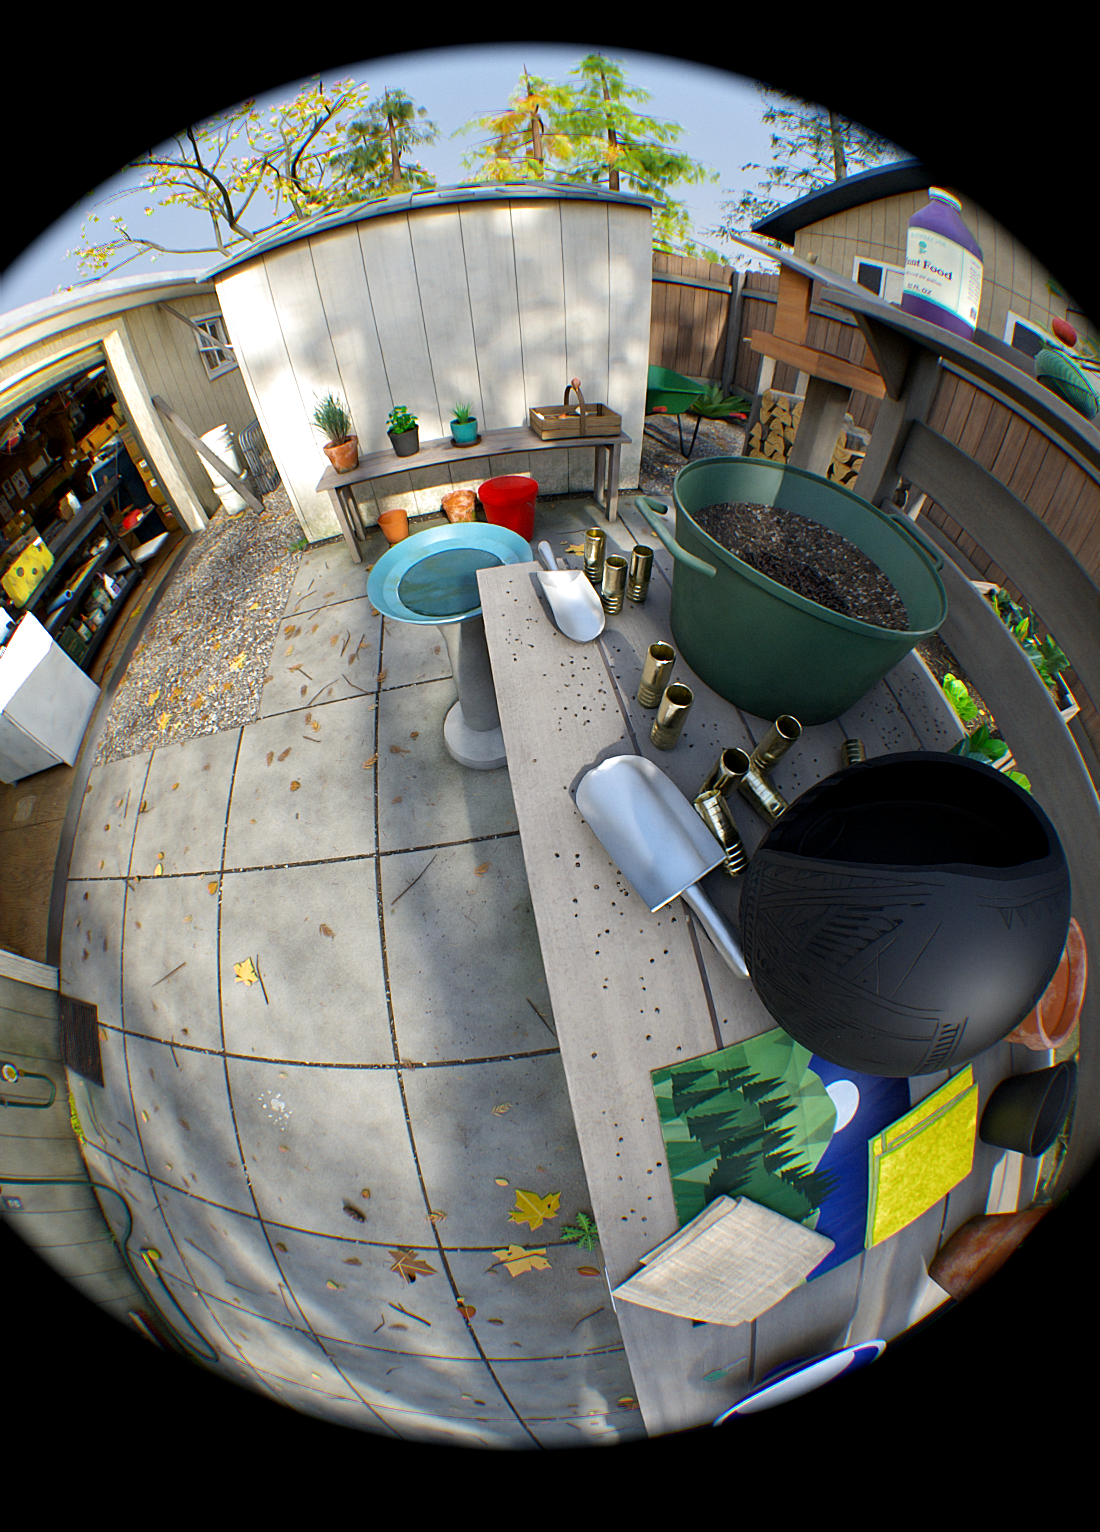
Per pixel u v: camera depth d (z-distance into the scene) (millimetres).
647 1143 225
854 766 238
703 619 372
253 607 1933
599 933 318
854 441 1282
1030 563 210
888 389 282
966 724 890
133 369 1298
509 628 489
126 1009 931
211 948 1085
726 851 313
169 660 1810
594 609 484
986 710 905
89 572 1750
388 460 1684
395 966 1073
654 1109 240
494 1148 799
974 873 117
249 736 1506
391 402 1625
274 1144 760
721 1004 278
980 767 170
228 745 1493
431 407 1696
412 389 1589
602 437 1678
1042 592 205
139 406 1559
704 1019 274
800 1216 155
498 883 1186
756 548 438
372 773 1390
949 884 123
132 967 1020
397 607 869
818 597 393
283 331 1131
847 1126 197
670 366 3073
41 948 990
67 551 1503
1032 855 152
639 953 307
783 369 2365
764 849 252
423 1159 777
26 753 1270
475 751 1345
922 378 234
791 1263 119
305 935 1118
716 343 2808
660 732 377
